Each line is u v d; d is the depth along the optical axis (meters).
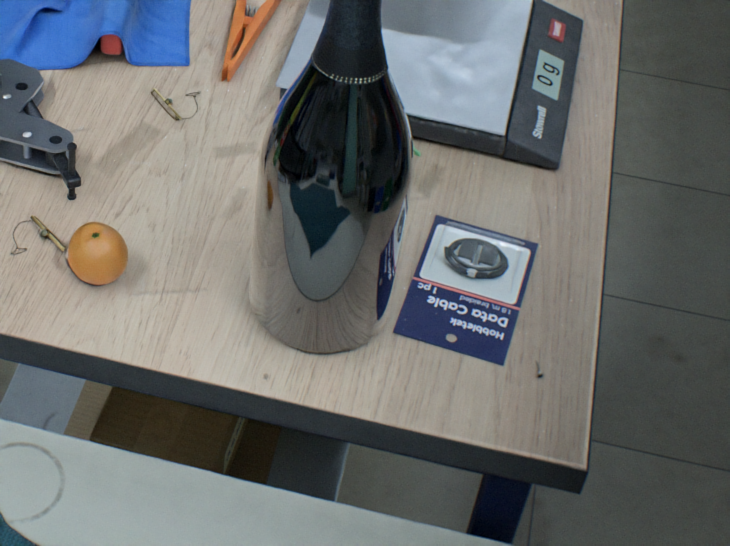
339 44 0.936
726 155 2.530
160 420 1.752
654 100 2.645
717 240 2.373
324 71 0.952
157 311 1.131
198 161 1.261
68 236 1.193
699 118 2.606
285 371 1.085
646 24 2.818
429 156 1.263
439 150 1.269
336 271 1.027
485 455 1.035
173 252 1.179
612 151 1.268
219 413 1.760
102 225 1.135
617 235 2.385
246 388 1.074
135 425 1.747
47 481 1.105
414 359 1.093
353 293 1.046
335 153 0.966
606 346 2.206
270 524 1.074
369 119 0.960
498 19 1.351
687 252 2.354
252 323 1.121
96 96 1.327
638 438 2.075
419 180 1.241
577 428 1.042
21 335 1.114
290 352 1.099
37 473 1.110
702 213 2.422
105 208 1.218
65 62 1.362
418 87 1.277
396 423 1.048
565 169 1.250
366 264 1.028
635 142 2.558
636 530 1.958
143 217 1.209
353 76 0.944
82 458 1.121
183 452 1.717
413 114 1.252
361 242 1.009
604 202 1.218
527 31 1.351
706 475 2.024
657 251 2.356
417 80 1.285
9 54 1.362
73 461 1.119
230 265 1.168
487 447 1.032
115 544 1.062
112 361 1.095
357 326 1.076
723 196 2.452
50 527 1.074
